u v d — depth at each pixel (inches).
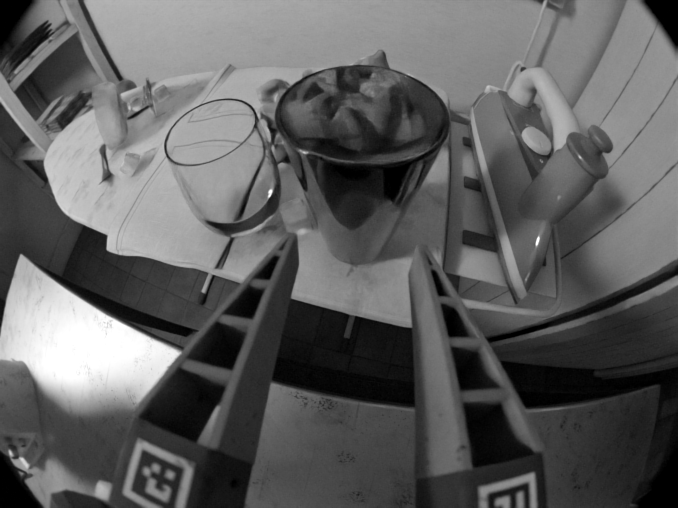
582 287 13.88
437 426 1.97
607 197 11.99
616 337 13.60
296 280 9.45
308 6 16.55
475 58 17.11
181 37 20.08
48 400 6.60
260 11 17.36
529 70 8.45
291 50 21.31
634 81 7.00
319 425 7.24
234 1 16.26
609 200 11.76
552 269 9.97
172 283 46.13
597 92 11.69
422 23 15.88
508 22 12.71
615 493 3.47
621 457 4.52
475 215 11.23
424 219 10.29
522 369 37.07
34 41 8.82
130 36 18.87
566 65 13.17
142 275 47.00
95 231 52.63
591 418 6.07
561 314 15.78
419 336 3.10
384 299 9.06
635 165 8.81
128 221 10.73
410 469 6.44
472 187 11.70
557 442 6.01
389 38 18.13
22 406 5.05
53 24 11.76
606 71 9.79
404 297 9.06
